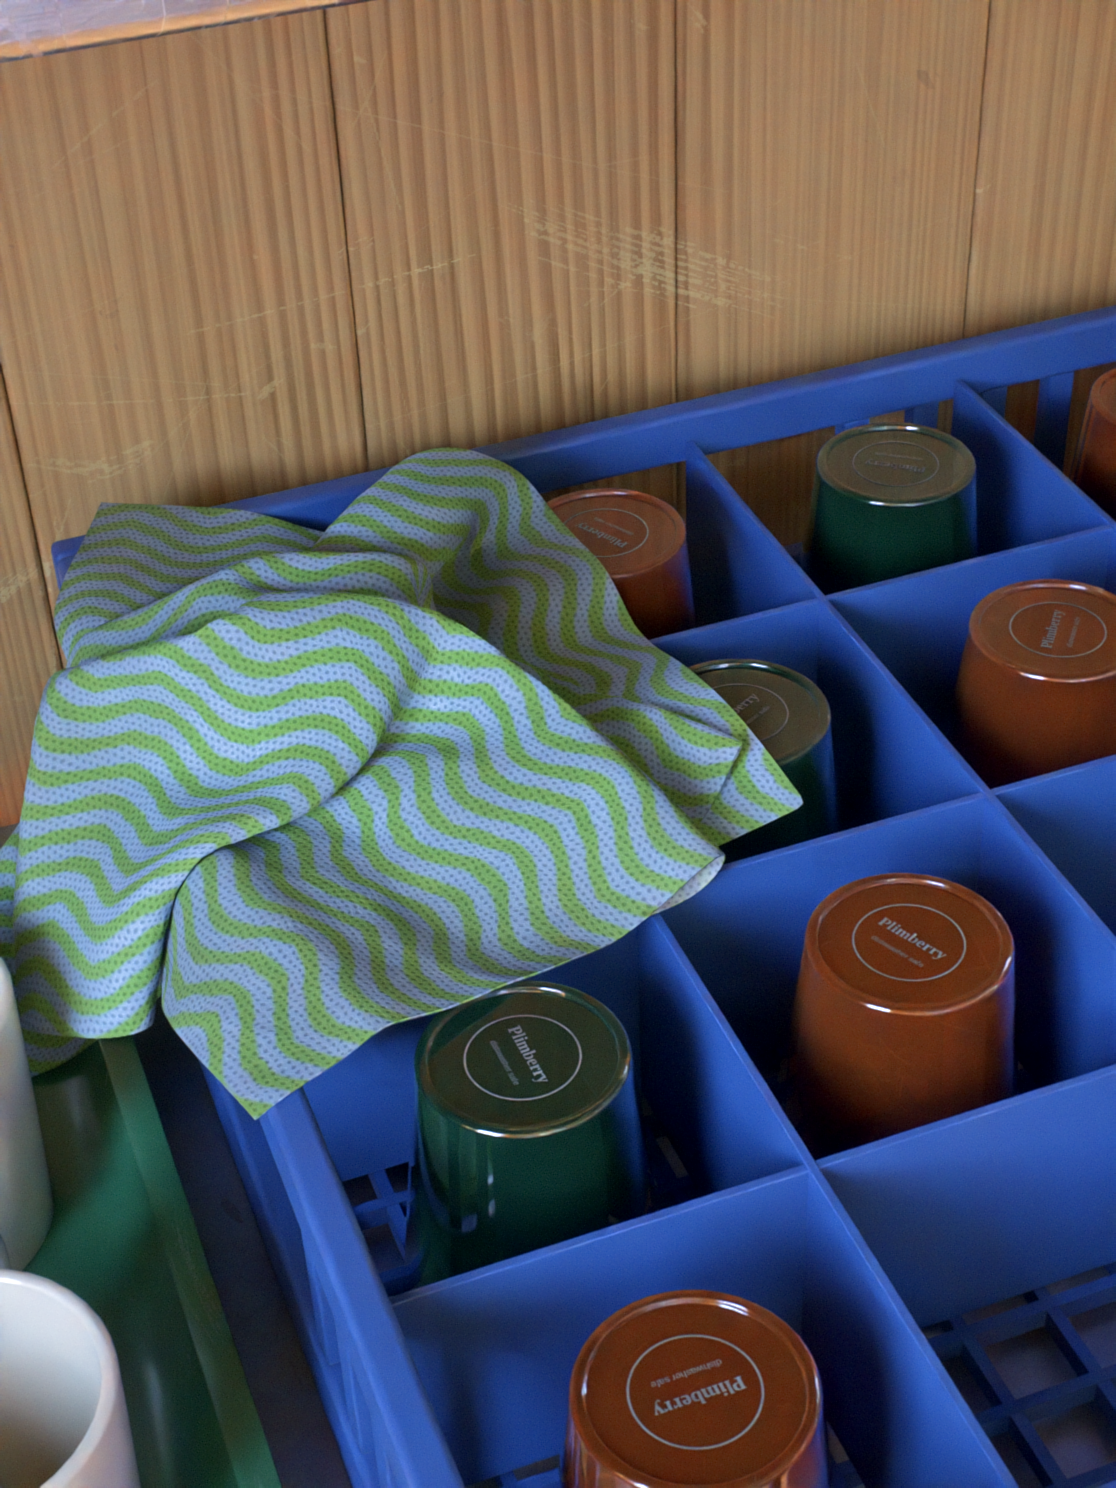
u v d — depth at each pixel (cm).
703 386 97.1
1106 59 95.0
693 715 75.1
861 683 80.6
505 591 81.8
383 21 83.0
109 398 87.6
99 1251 72.1
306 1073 62.7
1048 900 71.0
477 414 93.9
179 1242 69.9
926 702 87.1
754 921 72.8
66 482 88.9
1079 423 105.8
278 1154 61.9
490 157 87.6
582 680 78.4
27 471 88.1
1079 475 101.0
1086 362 96.3
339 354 90.0
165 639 72.1
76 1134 75.8
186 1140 76.1
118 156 82.3
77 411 87.4
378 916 68.0
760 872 71.6
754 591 88.1
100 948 69.7
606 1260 60.4
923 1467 58.6
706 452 91.9
